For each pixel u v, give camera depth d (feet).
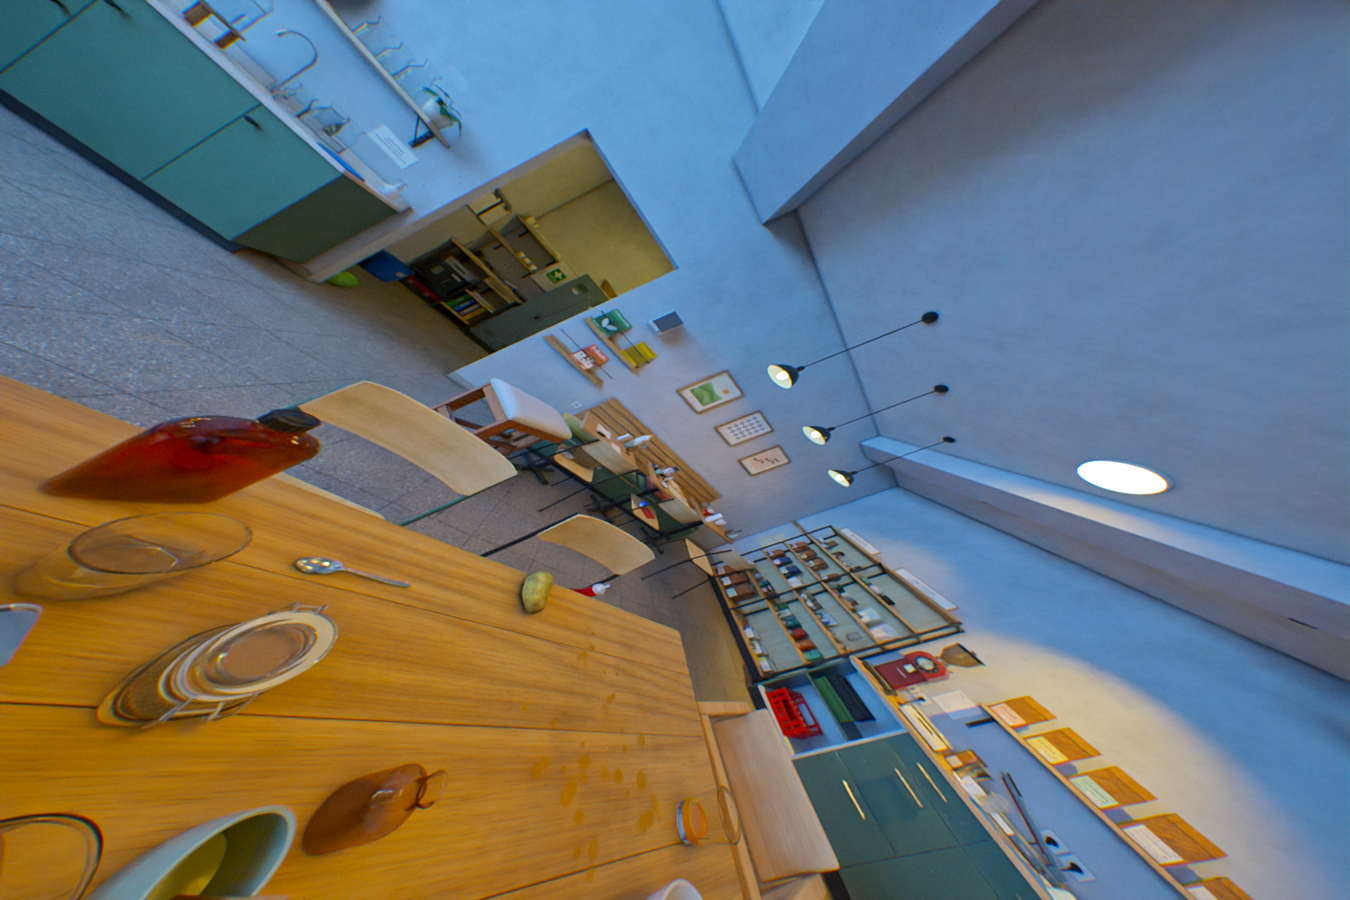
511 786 1.100
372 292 8.204
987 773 5.303
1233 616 5.985
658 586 8.061
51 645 0.680
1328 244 2.660
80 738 0.633
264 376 3.913
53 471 0.856
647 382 8.761
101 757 0.635
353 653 1.046
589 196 10.535
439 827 0.905
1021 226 4.085
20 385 0.928
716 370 8.830
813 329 8.464
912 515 11.889
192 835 0.588
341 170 4.569
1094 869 4.689
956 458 8.821
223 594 0.924
